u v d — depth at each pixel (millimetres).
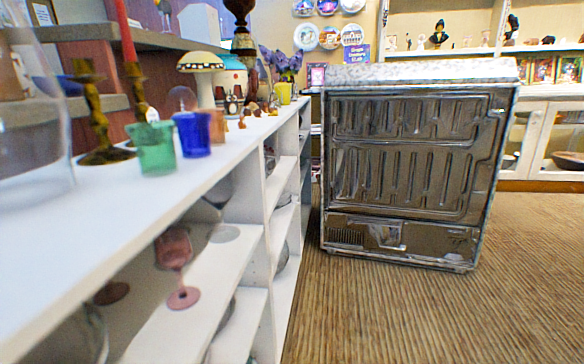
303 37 2482
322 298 1242
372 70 1186
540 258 1456
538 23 2205
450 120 1138
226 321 641
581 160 2135
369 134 1262
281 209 1201
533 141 2102
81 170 424
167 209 287
